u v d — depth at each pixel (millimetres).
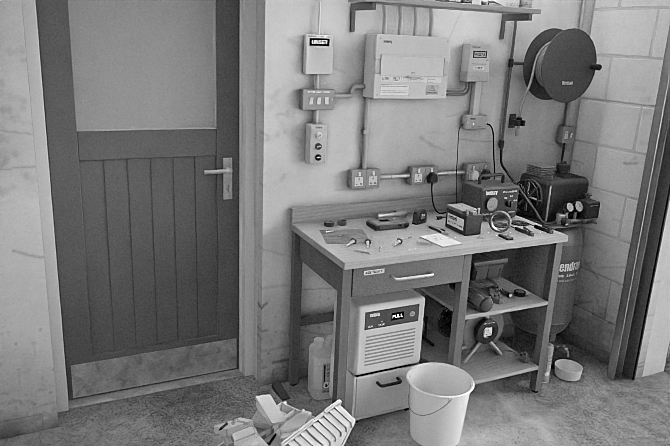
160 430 2627
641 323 3136
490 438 2674
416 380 2717
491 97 3126
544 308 2927
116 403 2803
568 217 3168
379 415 2802
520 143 3284
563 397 3014
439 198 3112
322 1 2623
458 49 2970
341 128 2816
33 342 2486
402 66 2747
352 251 2473
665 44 2909
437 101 2996
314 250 2669
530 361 3035
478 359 3032
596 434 2735
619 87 3153
